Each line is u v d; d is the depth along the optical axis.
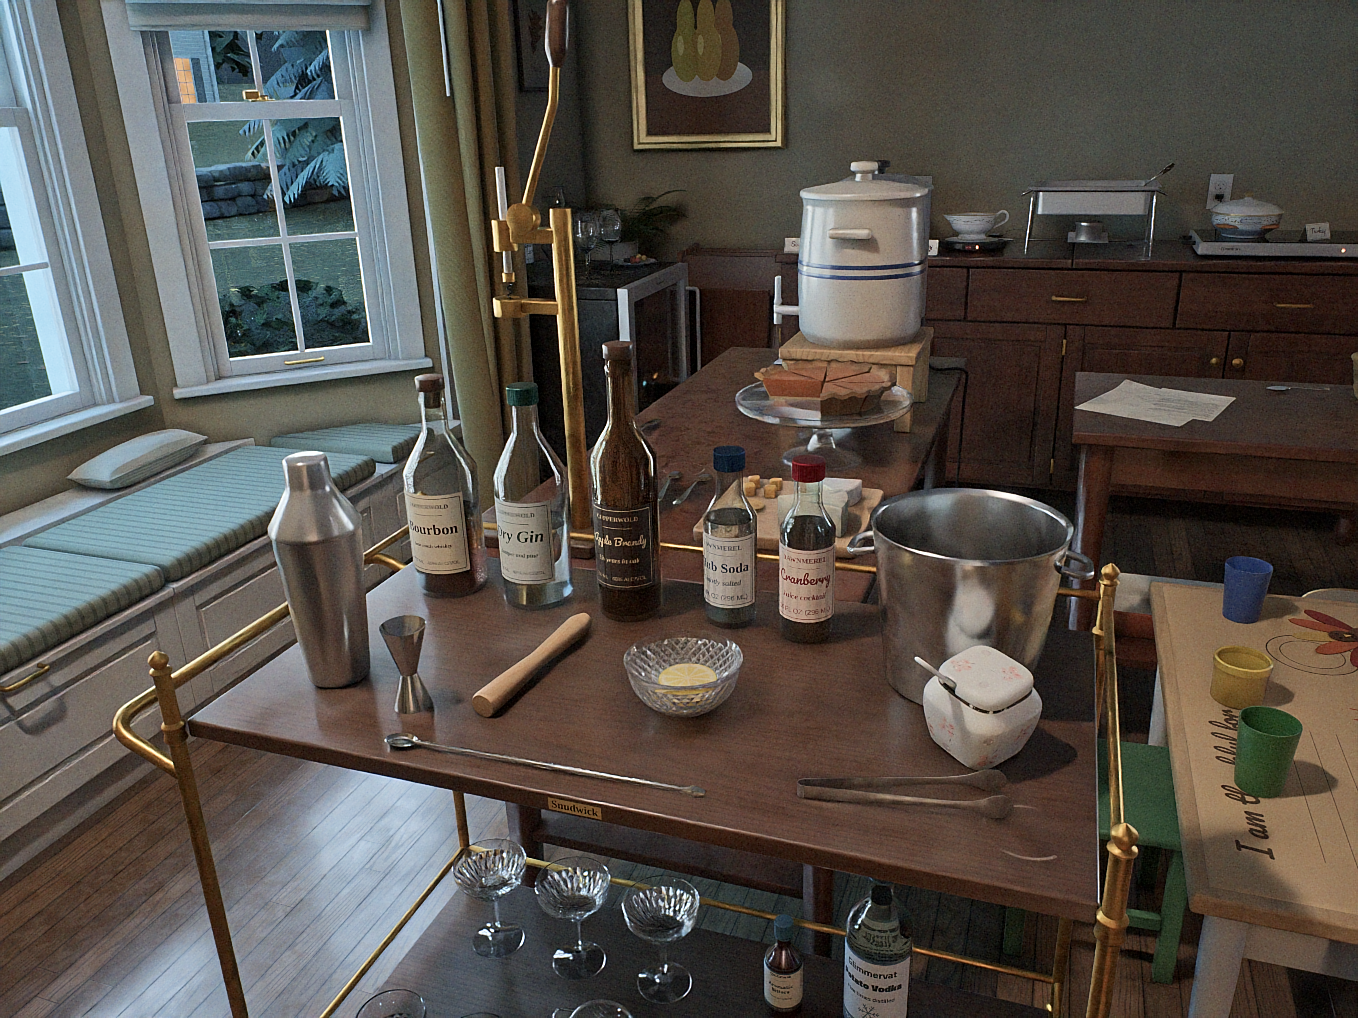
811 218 1.968
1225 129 3.542
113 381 2.971
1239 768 1.400
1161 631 1.824
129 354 3.011
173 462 3.023
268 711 1.055
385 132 3.173
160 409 3.157
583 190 4.360
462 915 1.539
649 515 1.177
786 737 0.986
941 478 2.605
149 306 3.063
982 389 3.573
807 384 1.829
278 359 3.289
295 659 1.154
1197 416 2.111
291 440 3.272
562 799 0.913
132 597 2.291
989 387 3.563
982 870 0.809
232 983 1.149
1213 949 1.276
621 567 1.187
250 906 1.999
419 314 3.383
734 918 1.933
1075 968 1.800
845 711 1.024
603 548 1.189
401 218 3.269
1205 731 1.537
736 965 1.435
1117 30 3.548
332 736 1.009
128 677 2.314
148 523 2.610
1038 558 0.940
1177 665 1.715
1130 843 0.728
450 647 1.170
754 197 4.149
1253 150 3.535
